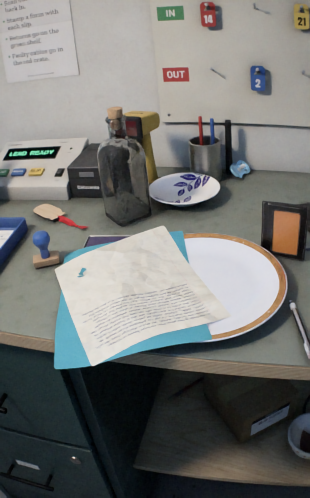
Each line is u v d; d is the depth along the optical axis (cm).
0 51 103.6
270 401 106.7
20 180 104.3
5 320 69.0
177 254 77.5
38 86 107.7
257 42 88.4
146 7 90.3
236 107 98.6
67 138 114.8
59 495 107.0
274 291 66.4
